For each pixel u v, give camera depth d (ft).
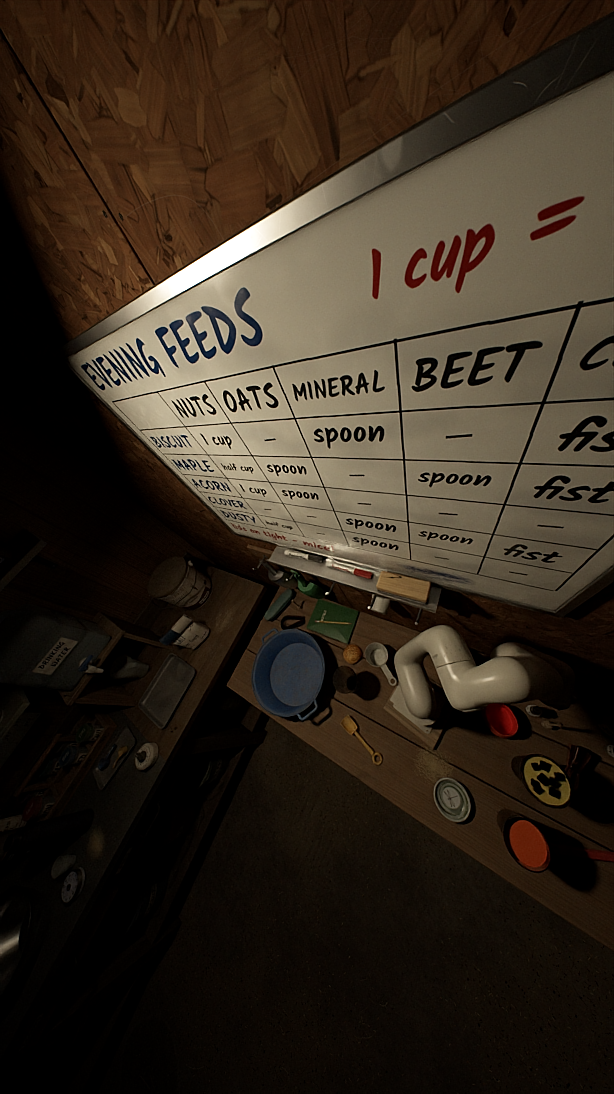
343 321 0.756
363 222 0.573
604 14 0.332
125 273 0.957
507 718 2.540
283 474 1.568
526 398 0.720
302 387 1.003
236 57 0.482
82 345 1.332
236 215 0.686
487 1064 2.786
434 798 2.364
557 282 0.526
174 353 1.134
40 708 3.563
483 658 2.885
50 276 1.113
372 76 0.444
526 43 0.370
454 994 3.120
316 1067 3.139
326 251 0.641
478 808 2.283
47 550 3.314
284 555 2.605
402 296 0.653
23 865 3.137
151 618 4.632
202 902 4.407
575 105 0.374
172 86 0.543
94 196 0.784
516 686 1.385
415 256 0.584
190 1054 3.513
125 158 0.678
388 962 3.428
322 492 1.550
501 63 0.390
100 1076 3.645
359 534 1.785
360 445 1.122
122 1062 3.661
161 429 1.743
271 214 0.615
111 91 0.584
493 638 2.443
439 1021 3.047
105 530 3.826
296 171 0.577
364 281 0.659
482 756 2.459
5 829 3.180
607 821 2.000
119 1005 3.583
